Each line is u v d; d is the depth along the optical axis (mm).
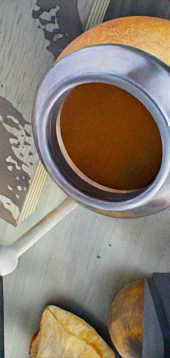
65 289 375
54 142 240
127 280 349
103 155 241
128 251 340
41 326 389
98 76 210
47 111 227
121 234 337
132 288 336
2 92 307
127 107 227
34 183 330
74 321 359
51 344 369
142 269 340
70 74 218
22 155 318
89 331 358
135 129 229
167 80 207
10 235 379
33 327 404
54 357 360
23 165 321
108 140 237
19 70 297
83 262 359
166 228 321
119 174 241
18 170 324
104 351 357
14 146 318
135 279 345
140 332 317
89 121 238
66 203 283
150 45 217
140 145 231
